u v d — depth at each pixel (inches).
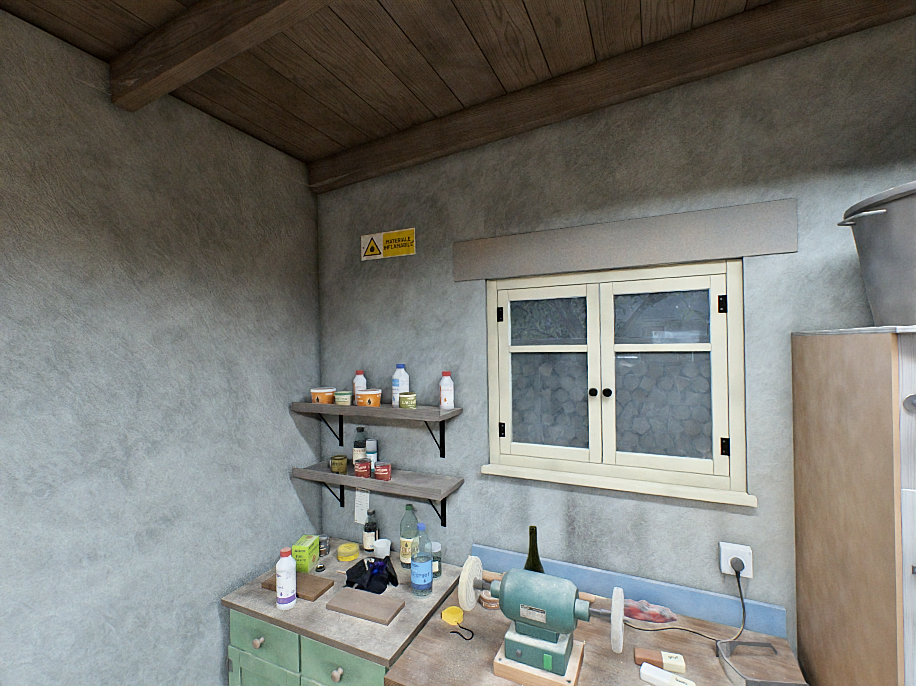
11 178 44.24
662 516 58.33
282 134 71.83
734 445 55.38
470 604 50.45
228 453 66.17
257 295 71.48
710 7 51.12
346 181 79.29
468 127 67.92
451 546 72.21
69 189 48.63
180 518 59.35
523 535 66.79
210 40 44.11
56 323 47.38
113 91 51.87
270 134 71.56
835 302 50.33
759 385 53.55
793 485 52.11
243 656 62.35
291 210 78.52
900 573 29.94
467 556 70.94
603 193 61.47
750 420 53.97
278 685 59.73
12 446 43.98
